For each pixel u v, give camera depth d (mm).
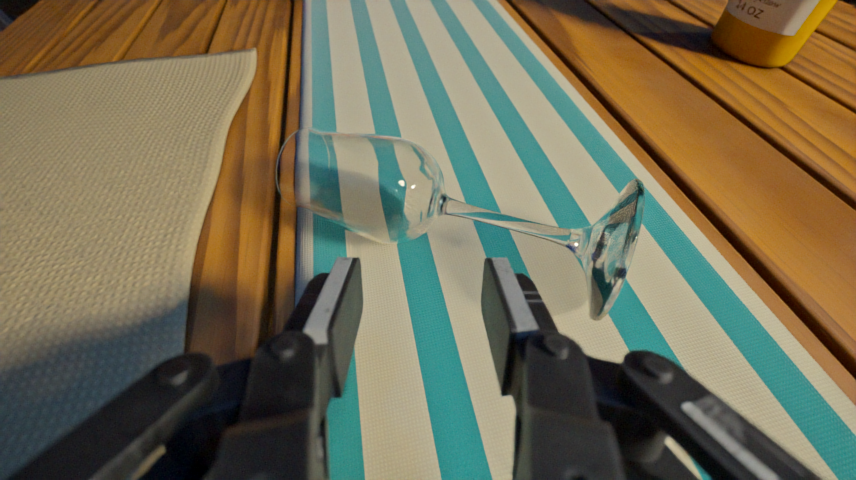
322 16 427
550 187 237
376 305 188
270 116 303
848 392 155
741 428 58
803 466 52
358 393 161
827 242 203
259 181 253
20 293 200
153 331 181
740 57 326
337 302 89
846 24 368
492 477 140
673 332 173
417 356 170
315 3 454
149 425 57
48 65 377
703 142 261
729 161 248
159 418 58
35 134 296
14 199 248
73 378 168
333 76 338
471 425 151
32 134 296
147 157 271
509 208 227
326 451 73
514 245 209
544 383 66
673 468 71
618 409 68
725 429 58
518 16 410
